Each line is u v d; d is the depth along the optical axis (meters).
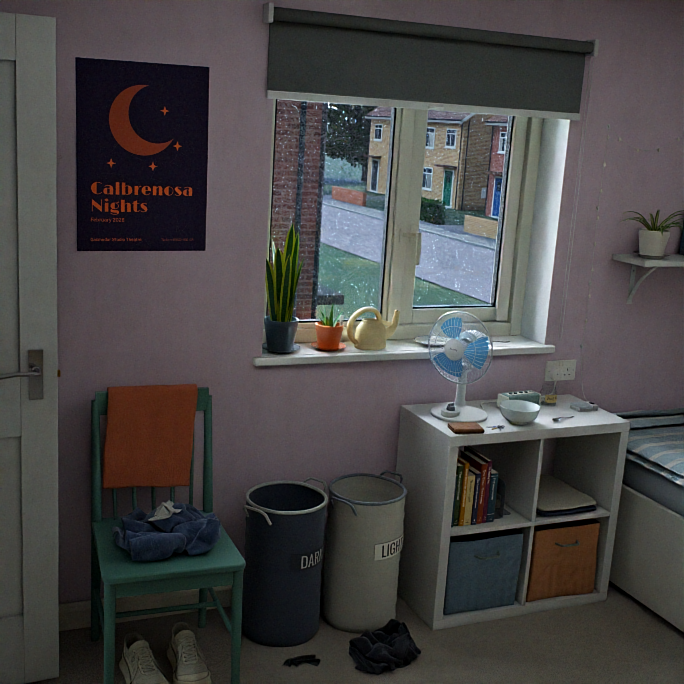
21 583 2.949
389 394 3.662
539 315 3.919
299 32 3.184
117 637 3.326
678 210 4.007
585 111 3.714
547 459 4.039
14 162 2.661
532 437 3.477
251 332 3.381
